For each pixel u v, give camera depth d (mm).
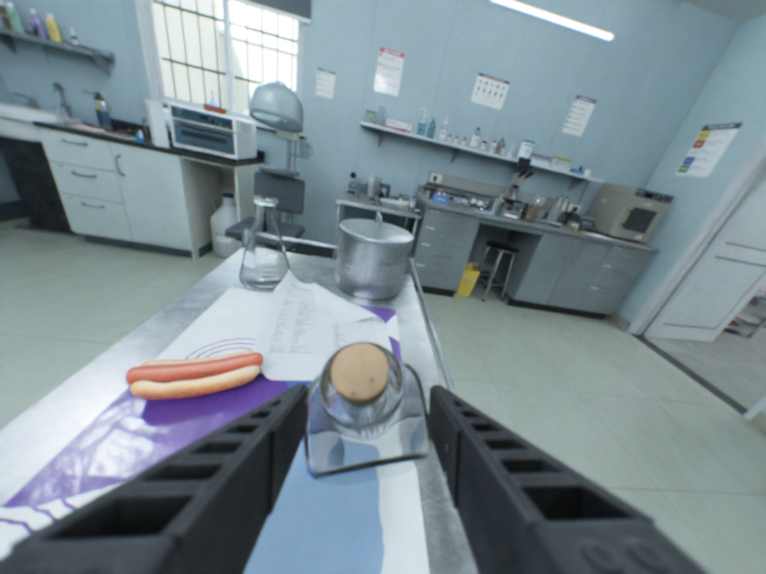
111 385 312
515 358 2037
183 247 2273
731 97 2321
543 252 2540
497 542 53
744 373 2584
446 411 90
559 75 2413
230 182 2599
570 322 2805
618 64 2408
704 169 2430
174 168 2006
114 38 2102
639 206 2507
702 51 2410
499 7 2178
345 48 2224
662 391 2047
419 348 488
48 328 1423
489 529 57
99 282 1837
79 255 2072
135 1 2026
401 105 2430
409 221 2911
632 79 2467
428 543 243
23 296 1586
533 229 2451
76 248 2150
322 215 2817
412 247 2621
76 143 1860
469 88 2408
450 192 2603
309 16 2110
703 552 1106
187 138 1985
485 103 2468
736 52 2335
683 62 2437
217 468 56
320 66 2265
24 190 2150
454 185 2726
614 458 1421
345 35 2188
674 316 2791
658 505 1243
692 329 2925
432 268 2534
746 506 1332
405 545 237
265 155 2532
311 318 500
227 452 65
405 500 268
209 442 65
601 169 2807
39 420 267
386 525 247
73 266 1935
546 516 53
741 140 2216
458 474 77
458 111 2482
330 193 2725
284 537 226
